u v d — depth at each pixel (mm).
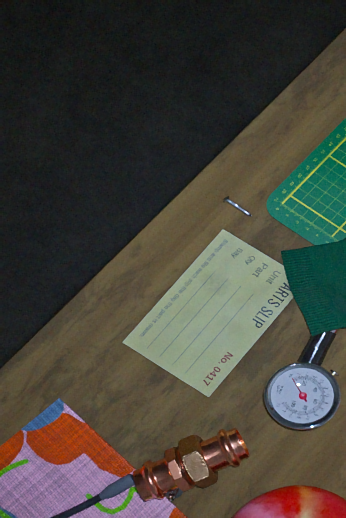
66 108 1331
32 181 1302
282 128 533
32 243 1278
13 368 495
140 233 516
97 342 499
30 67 1347
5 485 478
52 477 479
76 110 1331
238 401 492
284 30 1368
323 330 481
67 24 1366
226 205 520
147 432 487
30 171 1305
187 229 516
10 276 1265
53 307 1255
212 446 459
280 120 534
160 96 1338
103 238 1281
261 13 1375
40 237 1280
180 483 449
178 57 1354
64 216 1289
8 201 1293
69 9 1372
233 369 496
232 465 483
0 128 1322
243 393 493
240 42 1362
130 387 493
